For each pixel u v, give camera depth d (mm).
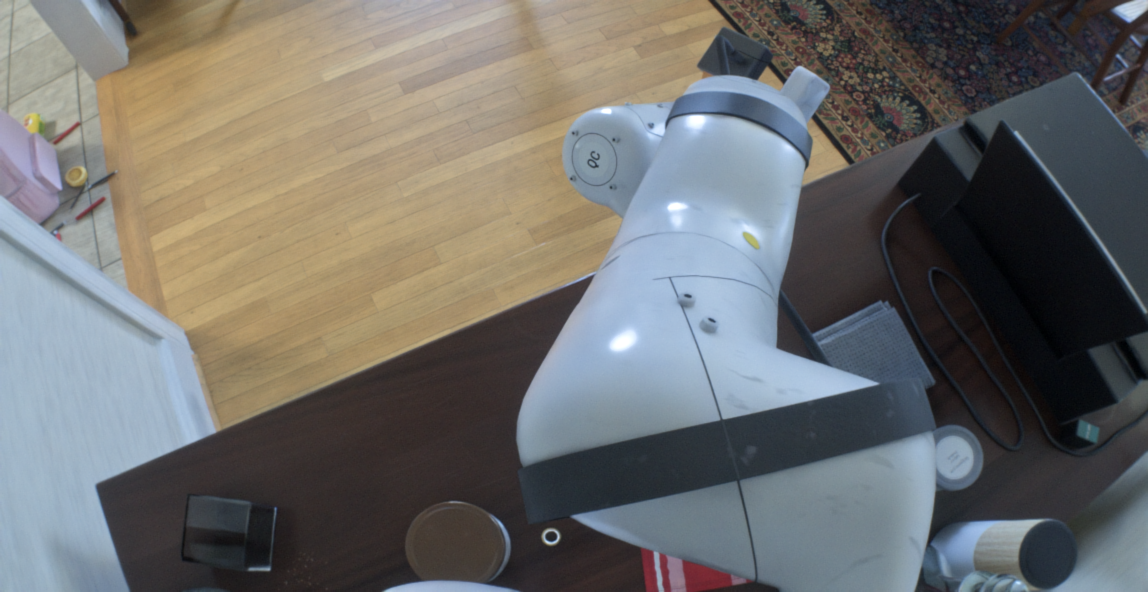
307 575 721
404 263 1727
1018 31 2087
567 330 251
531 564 730
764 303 276
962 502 746
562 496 206
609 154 467
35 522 740
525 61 1979
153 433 1241
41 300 1015
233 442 780
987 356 818
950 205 829
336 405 799
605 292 260
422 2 2085
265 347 1641
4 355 839
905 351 811
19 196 1648
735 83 399
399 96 1932
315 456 775
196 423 1447
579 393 212
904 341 816
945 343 826
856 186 915
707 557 213
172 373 1453
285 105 1929
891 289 855
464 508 663
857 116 1904
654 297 243
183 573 715
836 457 197
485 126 1886
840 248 878
